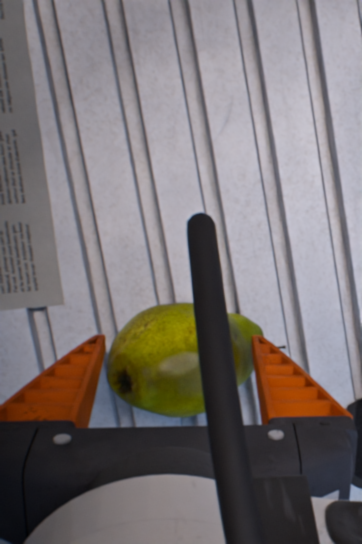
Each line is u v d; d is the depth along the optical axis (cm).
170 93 45.2
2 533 28.4
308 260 47.9
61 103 45.3
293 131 46.8
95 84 44.4
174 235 46.2
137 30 44.4
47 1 44.4
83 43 44.0
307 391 36.2
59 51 44.9
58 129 44.3
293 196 47.3
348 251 48.5
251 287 47.5
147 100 45.0
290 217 47.4
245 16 46.6
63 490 26.6
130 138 46.2
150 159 45.5
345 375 49.3
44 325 46.6
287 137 46.8
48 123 44.1
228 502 14.0
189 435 29.6
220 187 46.4
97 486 25.6
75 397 34.3
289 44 46.1
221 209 46.7
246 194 46.7
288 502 21.8
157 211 47.0
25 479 27.0
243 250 47.1
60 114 45.3
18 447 28.0
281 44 46.0
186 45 46.1
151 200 46.9
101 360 40.0
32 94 43.8
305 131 46.9
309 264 48.0
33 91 43.8
